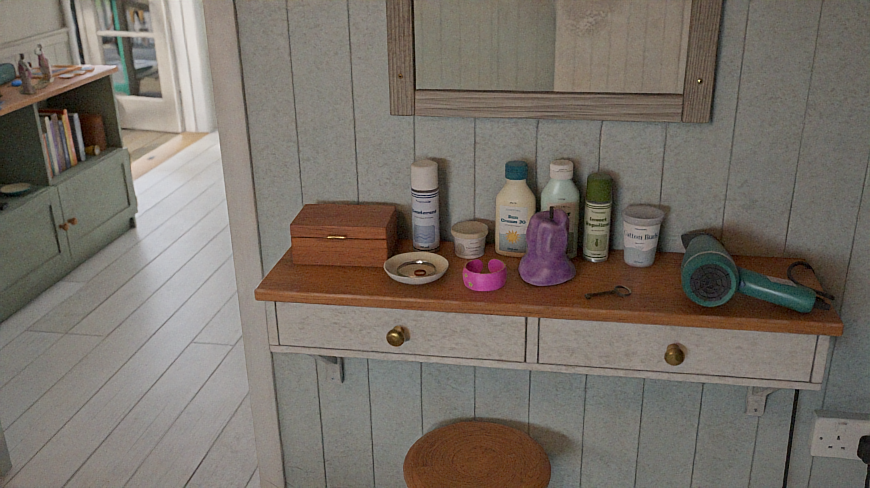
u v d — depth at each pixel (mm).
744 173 1432
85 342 2878
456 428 1657
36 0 3675
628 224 1419
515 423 1700
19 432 2396
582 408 1661
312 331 1412
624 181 1472
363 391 1731
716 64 1372
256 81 1514
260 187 1593
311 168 1560
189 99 5346
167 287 3275
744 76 1372
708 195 1457
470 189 1525
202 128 5420
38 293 3224
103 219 3587
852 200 1420
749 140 1410
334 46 1465
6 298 2982
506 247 1485
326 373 1704
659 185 1465
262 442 1806
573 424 1679
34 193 3156
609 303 1317
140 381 2639
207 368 2706
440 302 1338
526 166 1434
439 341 1379
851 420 1543
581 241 1528
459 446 1606
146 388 2601
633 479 1705
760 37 1345
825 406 1573
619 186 1477
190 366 2719
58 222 3262
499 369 1658
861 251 1450
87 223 3470
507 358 1370
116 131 3701
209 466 2238
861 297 1482
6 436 2379
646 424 1651
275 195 1594
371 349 1406
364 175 1548
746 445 1632
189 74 5289
